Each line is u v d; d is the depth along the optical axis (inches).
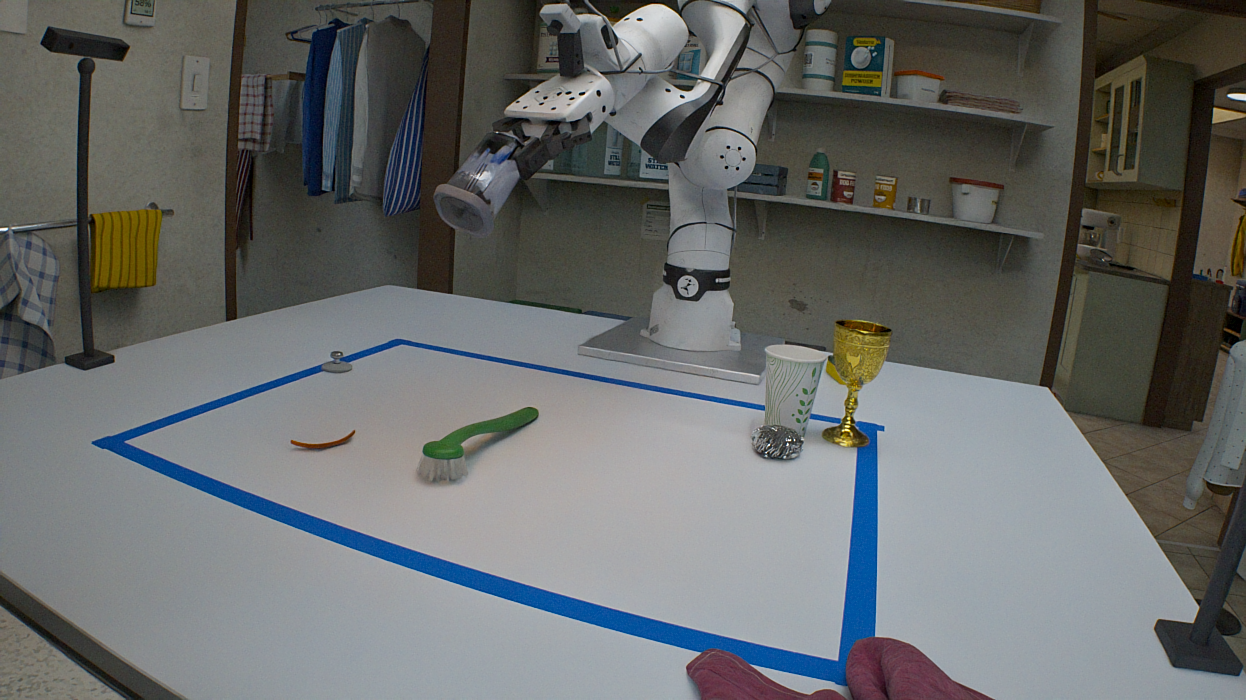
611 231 116.50
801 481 32.57
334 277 137.08
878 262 103.49
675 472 32.65
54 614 17.34
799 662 19.77
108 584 19.20
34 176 45.01
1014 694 18.02
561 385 43.76
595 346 50.82
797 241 106.98
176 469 27.53
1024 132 86.22
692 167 48.55
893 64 97.40
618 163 108.22
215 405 34.99
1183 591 22.93
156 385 36.77
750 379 47.09
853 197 95.53
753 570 24.79
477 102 103.00
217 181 62.90
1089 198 221.71
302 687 16.79
